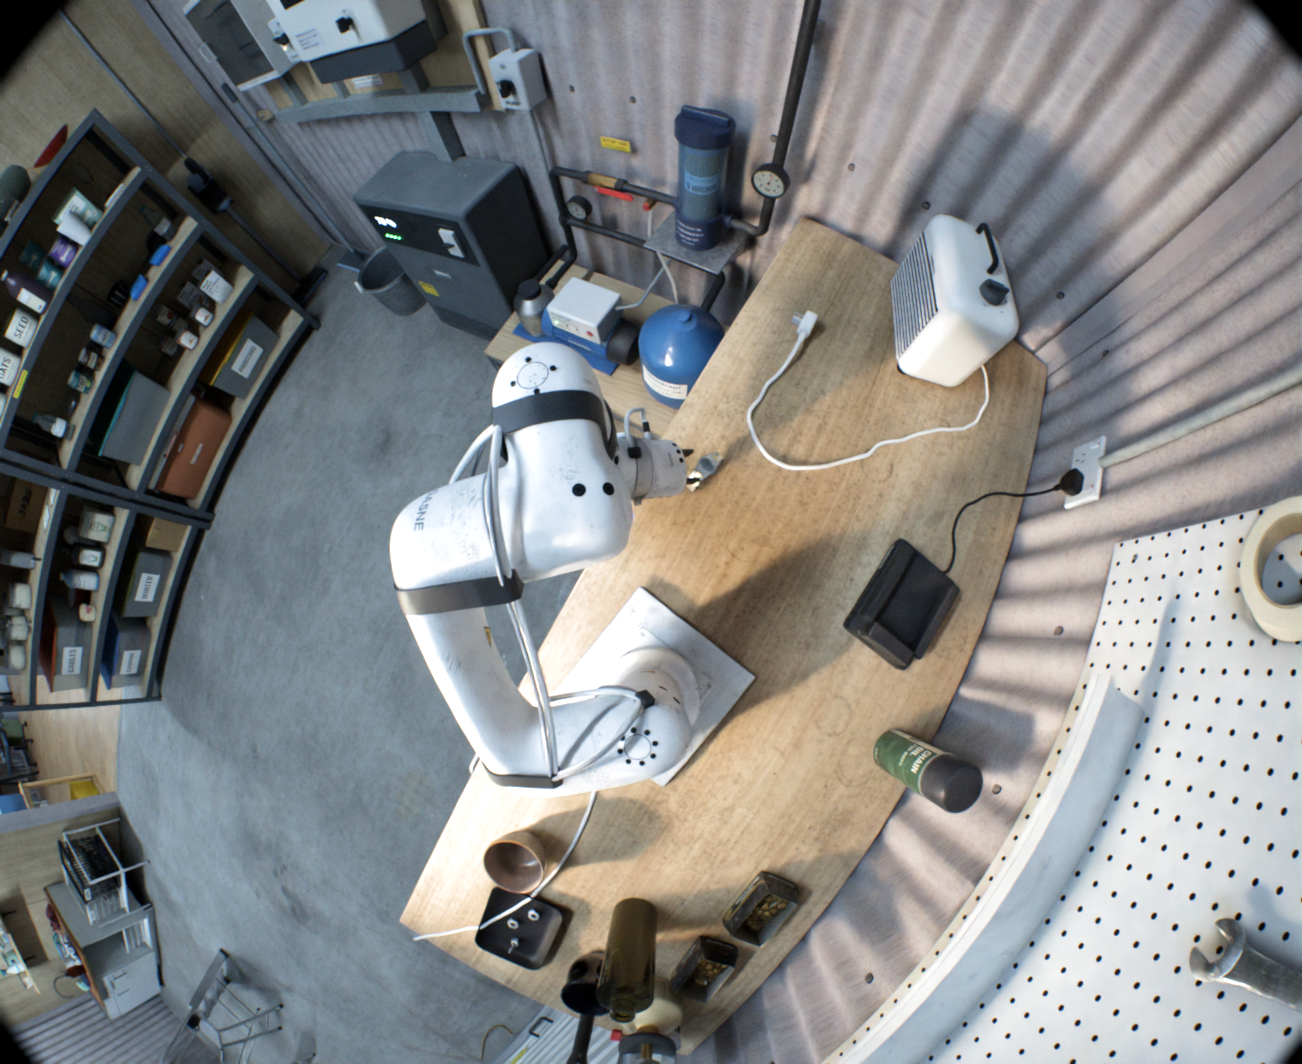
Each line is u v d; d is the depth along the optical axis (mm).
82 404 765
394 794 1454
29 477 551
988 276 473
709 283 1139
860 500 658
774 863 585
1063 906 218
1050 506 595
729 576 647
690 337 913
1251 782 105
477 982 1320
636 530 659
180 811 1413
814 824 592
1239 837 93
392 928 1358
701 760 612
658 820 600
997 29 212
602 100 667
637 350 1158
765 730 616
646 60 527
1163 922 115
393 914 1370
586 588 649
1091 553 445
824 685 622
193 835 1394
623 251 1177
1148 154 214
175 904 1297
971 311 474
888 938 424
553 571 294
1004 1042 158
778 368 691
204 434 1438
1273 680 118
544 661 636
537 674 296
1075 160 322
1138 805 208
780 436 675
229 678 1524
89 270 610
